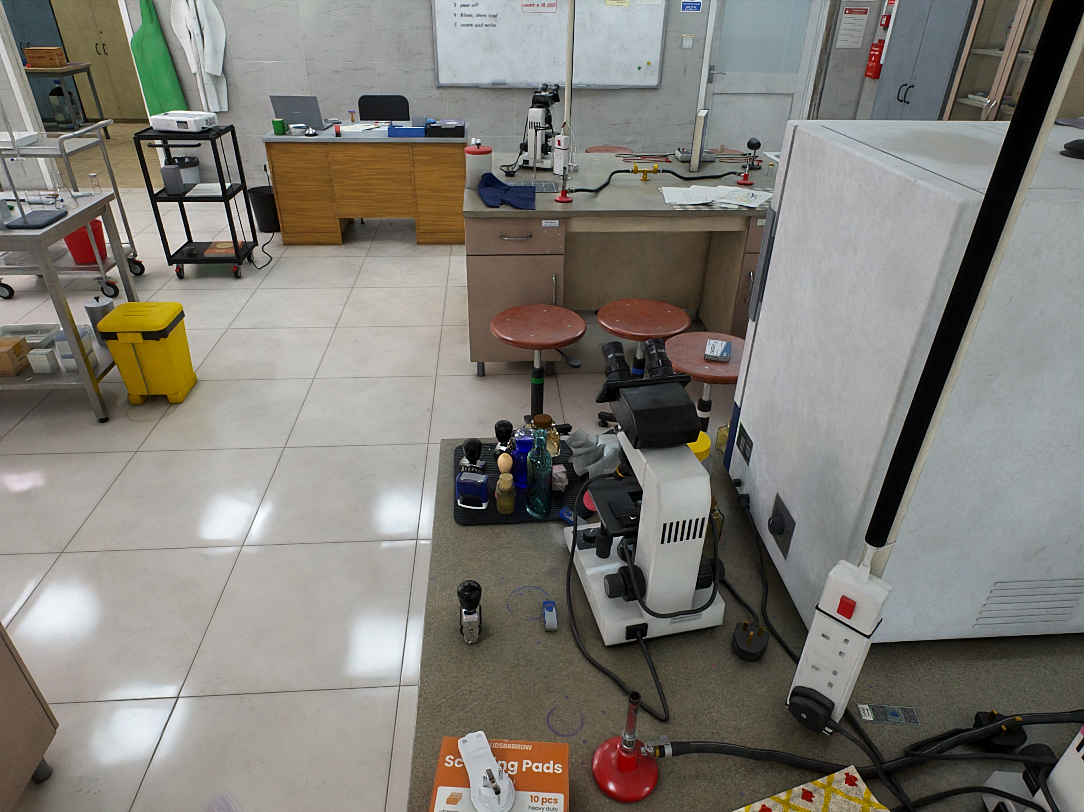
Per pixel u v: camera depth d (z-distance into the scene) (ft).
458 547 3.906
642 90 20.519
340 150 15.768
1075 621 3.299
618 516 3.353
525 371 11.539
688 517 2.959
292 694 6.250
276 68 19.521
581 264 12.081
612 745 2.851
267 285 14.585
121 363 10.019
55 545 7.831
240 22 18.879
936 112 15.379
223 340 12.335
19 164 20.341
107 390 10.779
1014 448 2.709
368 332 12.717
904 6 16.455
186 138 13.317
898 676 3.220
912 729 2.990
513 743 2.640
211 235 17.354
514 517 4.110
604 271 12.180
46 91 29.595
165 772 5.618
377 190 16.290
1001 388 2.554
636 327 8.630
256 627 6.889
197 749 5.790
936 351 2.054
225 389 10.866
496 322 8.637
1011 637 3.426
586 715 3.021
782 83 21.031
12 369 9.713
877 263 2.650
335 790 5.516
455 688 3.125
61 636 6.755
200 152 20.528
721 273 11.483
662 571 3.099
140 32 18.667
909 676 3.221
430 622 3.445
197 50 18.796
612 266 12.142
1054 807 2.243
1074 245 2.274
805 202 3.238
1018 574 3.095
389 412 10.369
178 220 18.378
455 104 20.348
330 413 10.317
